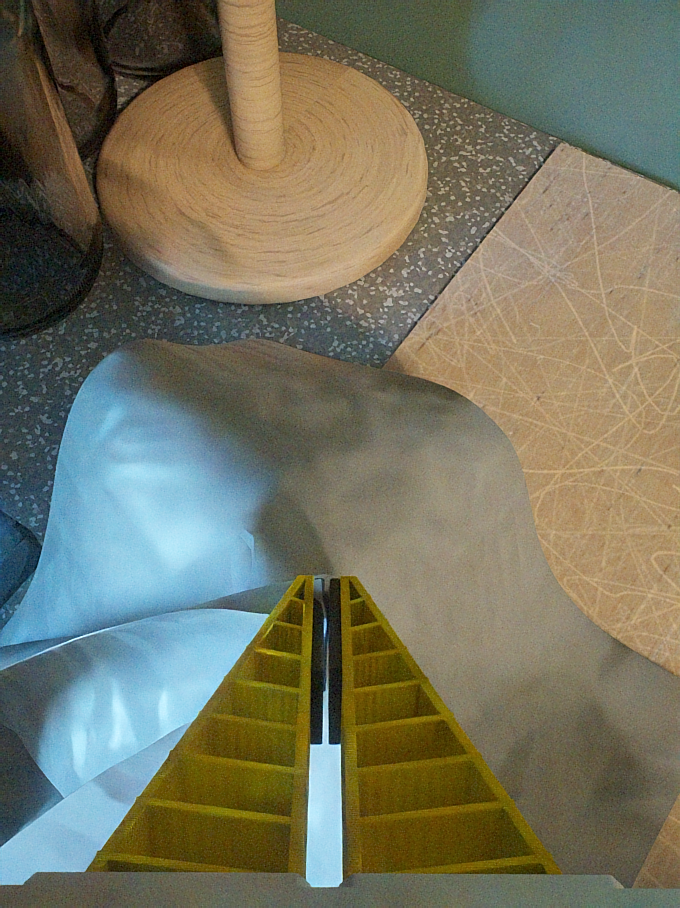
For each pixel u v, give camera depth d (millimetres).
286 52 461
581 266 411
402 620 259
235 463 244
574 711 310
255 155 411
